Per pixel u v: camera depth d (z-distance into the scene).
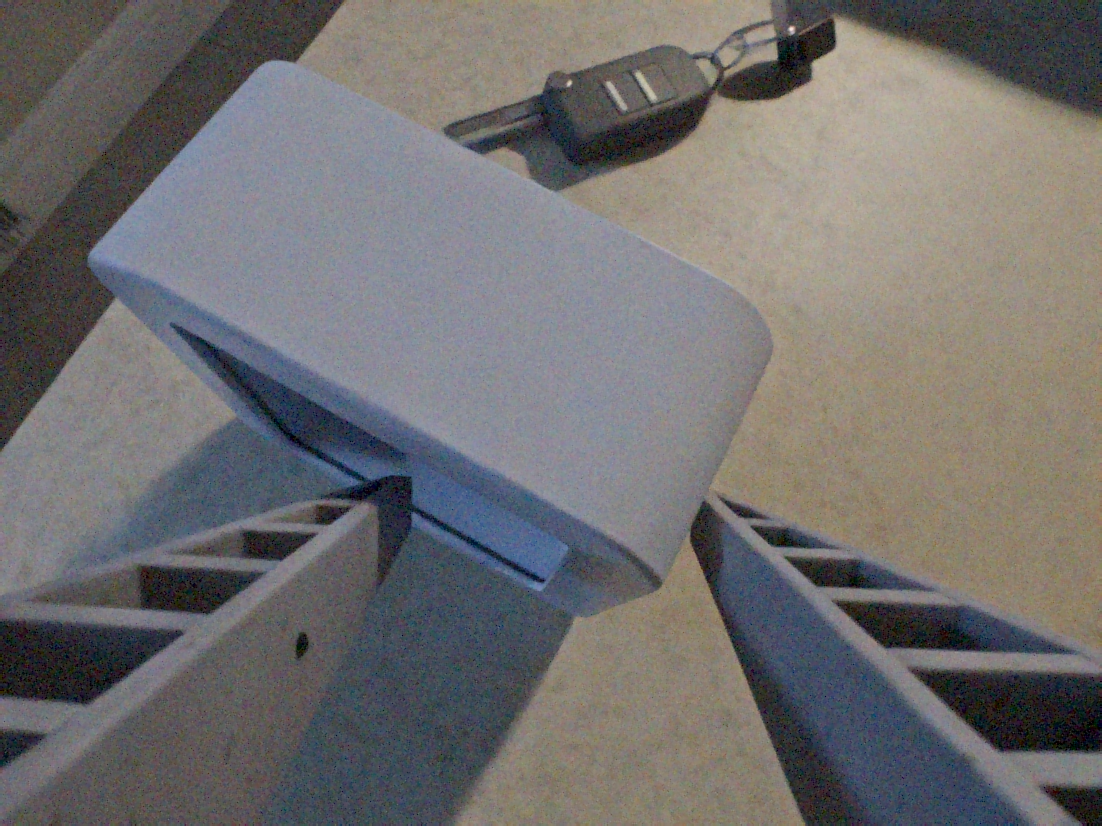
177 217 0.110
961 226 0.261
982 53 0.291
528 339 0.108
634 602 0.208
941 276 0.253
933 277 0.253
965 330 0.247
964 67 0.287
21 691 0.058
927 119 0.276
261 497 0.208
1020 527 0.225
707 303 0.113
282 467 0.212
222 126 0.118
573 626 0.204
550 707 0.197
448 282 0.110
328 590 0.084
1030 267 0.258
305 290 0.108
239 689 0.060
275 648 0.068
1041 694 0.056
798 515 0.220
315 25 1.414
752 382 0.119
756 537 0.096
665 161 0.259
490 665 0.199
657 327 0.111
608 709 0.198
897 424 0.233
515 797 0.189
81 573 0.068
